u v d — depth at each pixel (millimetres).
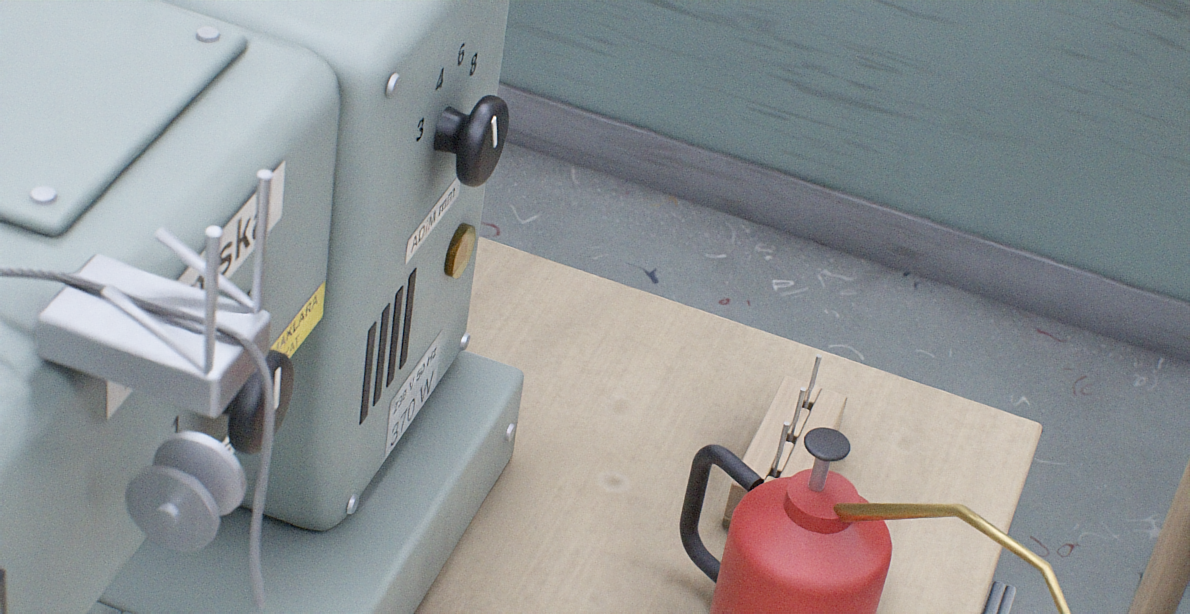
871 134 2467
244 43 754
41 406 624
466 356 997
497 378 989
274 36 773
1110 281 2459
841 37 2415
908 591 996
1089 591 2188
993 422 1092
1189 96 2319
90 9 752
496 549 981
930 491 1048
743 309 2448
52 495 644
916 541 1021
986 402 2385
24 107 706
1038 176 2427
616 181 2595
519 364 1076
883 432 1075
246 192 716
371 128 782
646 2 2471
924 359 2425
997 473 1064
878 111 2449
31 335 635
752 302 2459
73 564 674
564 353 1087
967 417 1092
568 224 2521
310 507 885
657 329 1111
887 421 1082
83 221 676
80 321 619
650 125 2555
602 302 1121
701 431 1058
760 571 895
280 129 735
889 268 2540
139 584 869
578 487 1018
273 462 877
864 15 2392
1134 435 2377
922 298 2507
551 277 1130
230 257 715
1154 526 2272
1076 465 2327
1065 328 2501
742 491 995
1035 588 2181
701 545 976
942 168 2461
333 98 763
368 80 770
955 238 2494
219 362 614
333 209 800
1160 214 2403
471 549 979
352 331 835
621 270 2470
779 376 1096
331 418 858
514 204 2535
